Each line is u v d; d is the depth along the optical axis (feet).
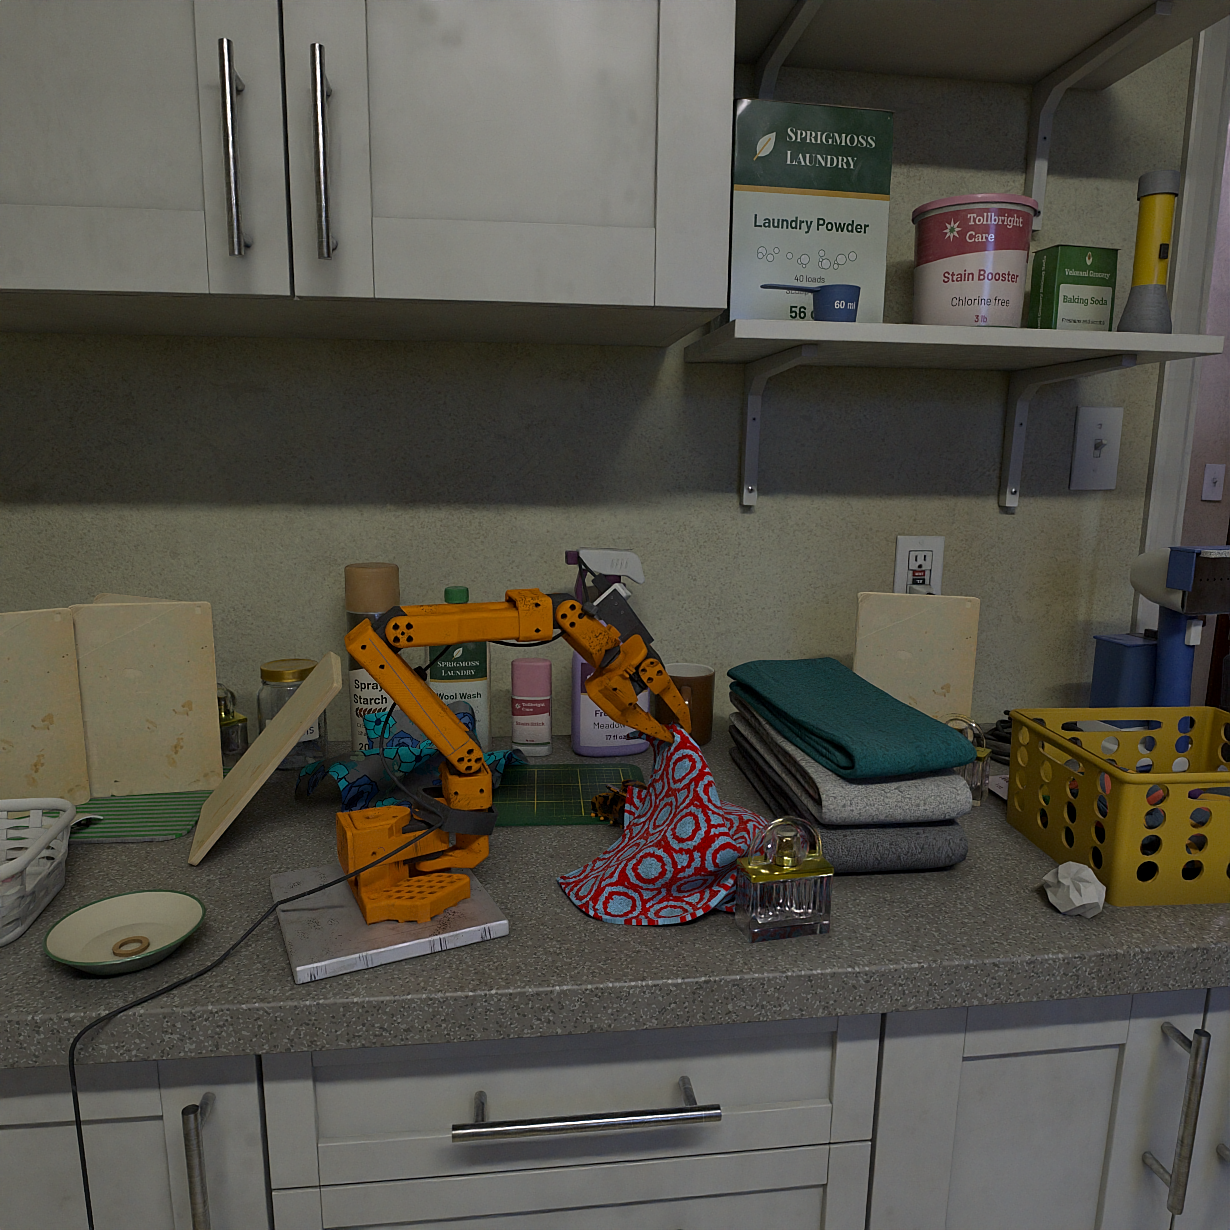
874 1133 2.454
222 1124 2.197
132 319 3.109
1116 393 4.070
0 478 3.564
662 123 2.671
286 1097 2.205
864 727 2.806
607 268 2.727
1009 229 3.243
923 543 4.065
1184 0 3.038
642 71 2.663
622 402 3.809
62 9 2.451
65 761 3.049
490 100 2.626
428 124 2.618
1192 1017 2.497
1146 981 2.297
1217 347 3.190
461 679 3.581
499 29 2.595
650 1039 2.299
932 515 4.067
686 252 2.746
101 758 3.142
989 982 2.238
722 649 4.059
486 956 2.222
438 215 2.666
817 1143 2.419
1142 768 3.367
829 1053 2.402
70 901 2.459
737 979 2.150
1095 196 3.897
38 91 2.480
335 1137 2.266
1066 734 3.056
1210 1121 2.572
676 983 2.132
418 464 3.753
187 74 2.518
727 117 2.690
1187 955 2.298
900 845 2.632
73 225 2.528
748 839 2.422
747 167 3.252
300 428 3.670
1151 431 4.124
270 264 2.609
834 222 3.340
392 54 2.573
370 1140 2.258
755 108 3.220
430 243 2.653
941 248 3.320
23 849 2.672
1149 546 4.172
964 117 3.770
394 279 2.659
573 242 2.702
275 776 3.431
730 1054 2.365
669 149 2.687
